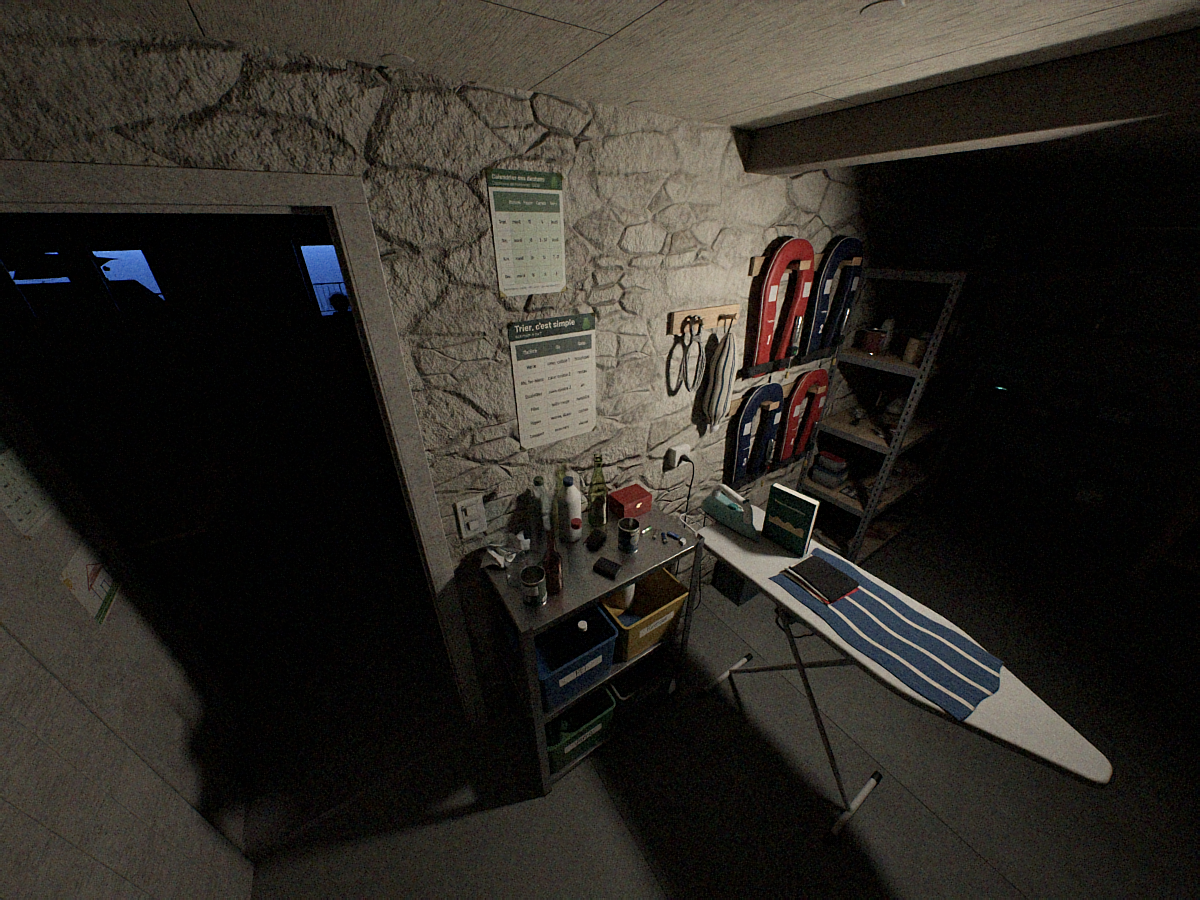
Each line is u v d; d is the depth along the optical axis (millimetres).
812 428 2254
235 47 693
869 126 1071
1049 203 2822
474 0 583
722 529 1641
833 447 2583
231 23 633
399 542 2893
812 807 1531
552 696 1341
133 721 1133
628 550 1396
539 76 868
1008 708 1011
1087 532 2909
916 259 1920
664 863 1399
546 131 1011
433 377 1100
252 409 5177
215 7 588
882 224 1983
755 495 2376
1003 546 2791
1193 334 2475
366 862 1407
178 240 5536
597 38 702
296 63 739
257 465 3894
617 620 1446
